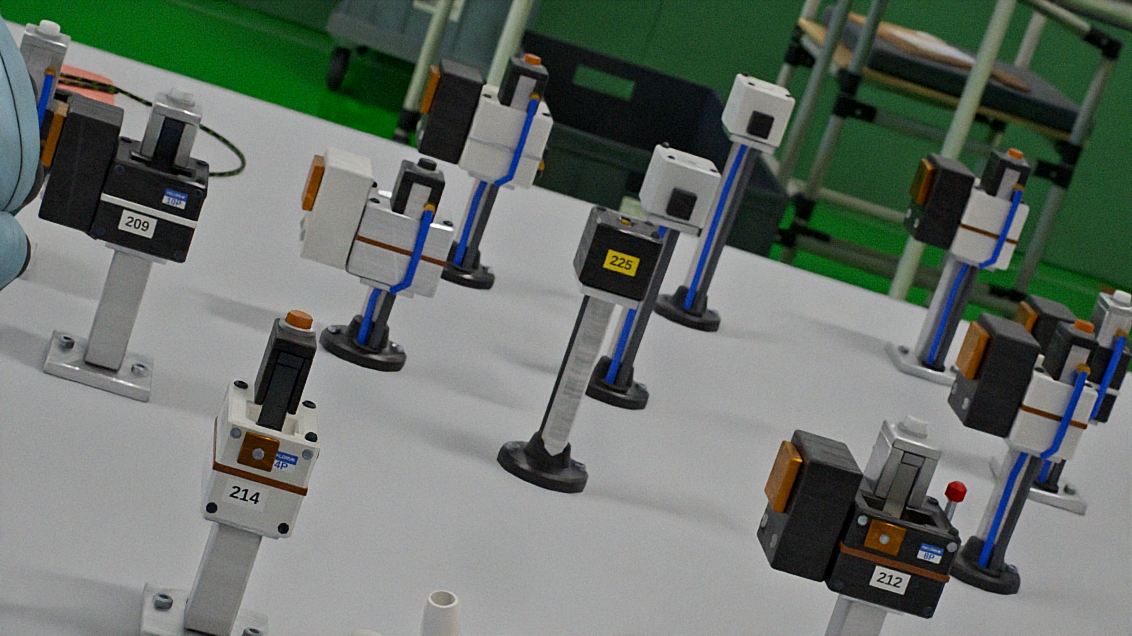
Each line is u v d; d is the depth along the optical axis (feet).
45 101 4.251
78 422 3.844
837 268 21.241
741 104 5.353
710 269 5.441
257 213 5.172
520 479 4.245
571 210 6.052
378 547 3.780
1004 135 23.920
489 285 5.208
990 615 4.388
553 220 5.908
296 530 3.737
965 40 23.669
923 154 23.898
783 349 5.531
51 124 3.929
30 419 3.794
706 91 17.506
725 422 4.908
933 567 3.683
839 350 5.676
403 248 4.465
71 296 4.350
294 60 21.743
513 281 5.328
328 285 4.883
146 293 4.492
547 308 5.226
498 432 4.425
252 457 3.172
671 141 17.569
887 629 4.161
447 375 4.620
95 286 4.438
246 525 3.197
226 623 3.266
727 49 23.499
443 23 17.650
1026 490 4.488
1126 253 24.302
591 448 4.509
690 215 4.699
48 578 3.323
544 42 17.329
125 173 3.919
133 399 4.005
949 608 4.352
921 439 3.748
